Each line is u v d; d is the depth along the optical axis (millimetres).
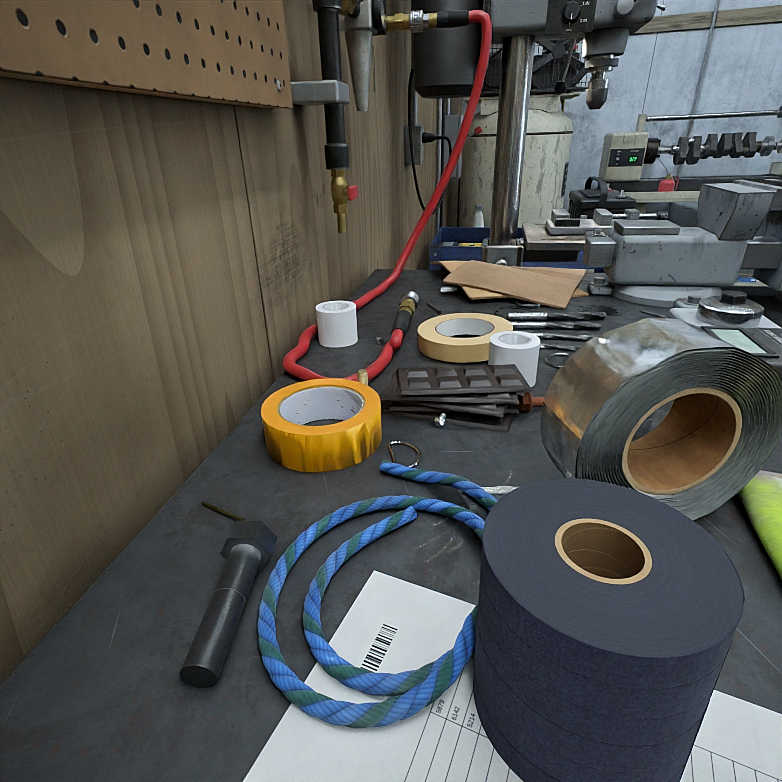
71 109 327
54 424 327
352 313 696
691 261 821
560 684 193
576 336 706
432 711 258
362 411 459
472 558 349
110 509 381
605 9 1086
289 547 349
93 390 357
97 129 348
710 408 365
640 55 3378
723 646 183
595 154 3662
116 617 314
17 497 305
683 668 178
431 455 462
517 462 449
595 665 181
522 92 1219
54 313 322
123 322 382
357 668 269
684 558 213
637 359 323
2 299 288
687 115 3339
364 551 357
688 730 201
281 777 234
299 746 245
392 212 1386
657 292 831
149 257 406
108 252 363
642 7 1074
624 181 3306
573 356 362
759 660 281
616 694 184
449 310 843
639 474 375
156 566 350
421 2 1157
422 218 956
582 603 194
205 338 494
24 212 298
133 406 398
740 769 235
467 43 1170
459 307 856
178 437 460
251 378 597
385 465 433
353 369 637
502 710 226
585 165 3703
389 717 247
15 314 296
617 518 235
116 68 327
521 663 204
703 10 3232
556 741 207
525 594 198
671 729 195
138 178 390
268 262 624
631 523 232
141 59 349
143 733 253
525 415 524
